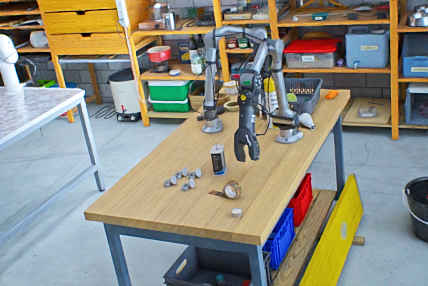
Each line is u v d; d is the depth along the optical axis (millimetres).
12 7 5532
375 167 3851
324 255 2692
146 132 4996
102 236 3549
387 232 3165
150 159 2622
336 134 3111
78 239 3557
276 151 2511
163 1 5103
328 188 3688
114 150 4738
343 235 2965
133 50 4838
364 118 4286
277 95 2494
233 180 2186
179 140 2772
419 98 4448
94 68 5760
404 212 3318
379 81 4584
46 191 4227
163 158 2611
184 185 2314
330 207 3180
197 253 2762
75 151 4836
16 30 5913
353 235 3111
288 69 4325
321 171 3907
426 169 3730
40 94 3877
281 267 2729
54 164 4653
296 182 2279
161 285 3024
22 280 3244
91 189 4152
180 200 2237
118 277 2423
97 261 3310
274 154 2487
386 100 4542
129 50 4844
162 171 2491
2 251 3556
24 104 3725
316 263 2592
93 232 3607
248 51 4381
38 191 4246
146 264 3214
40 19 5155
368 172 3802
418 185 3129
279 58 2390
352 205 3158
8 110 3658
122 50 4863
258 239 1948
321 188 3700
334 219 2873
